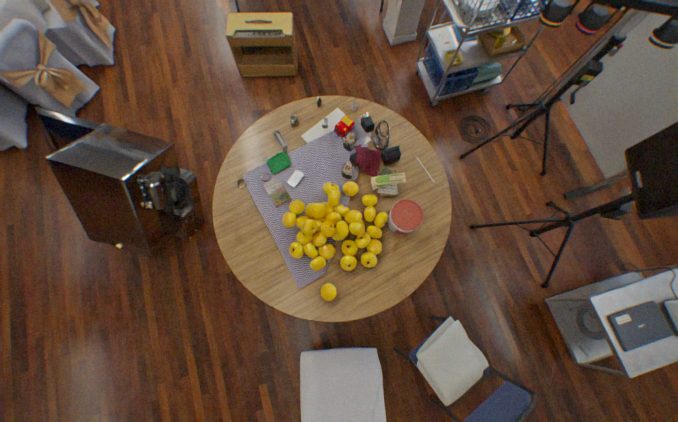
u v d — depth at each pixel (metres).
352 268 1.778
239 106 2.949
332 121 2.082
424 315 2.479
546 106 2.288
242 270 1.823
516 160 2.839
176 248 2.593
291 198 1.935
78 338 2.404
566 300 2.185
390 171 1.934
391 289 1.794
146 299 2.485
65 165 1.849
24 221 2.637
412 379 2.358
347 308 1.767
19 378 2.327
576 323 2.331
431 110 2.964
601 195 2.762
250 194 1.947
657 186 1.380
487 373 2.002
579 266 2.596
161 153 2.069
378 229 1.800
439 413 2.301
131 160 1.952
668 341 1.936
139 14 3.215
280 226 1.888
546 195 2.755
